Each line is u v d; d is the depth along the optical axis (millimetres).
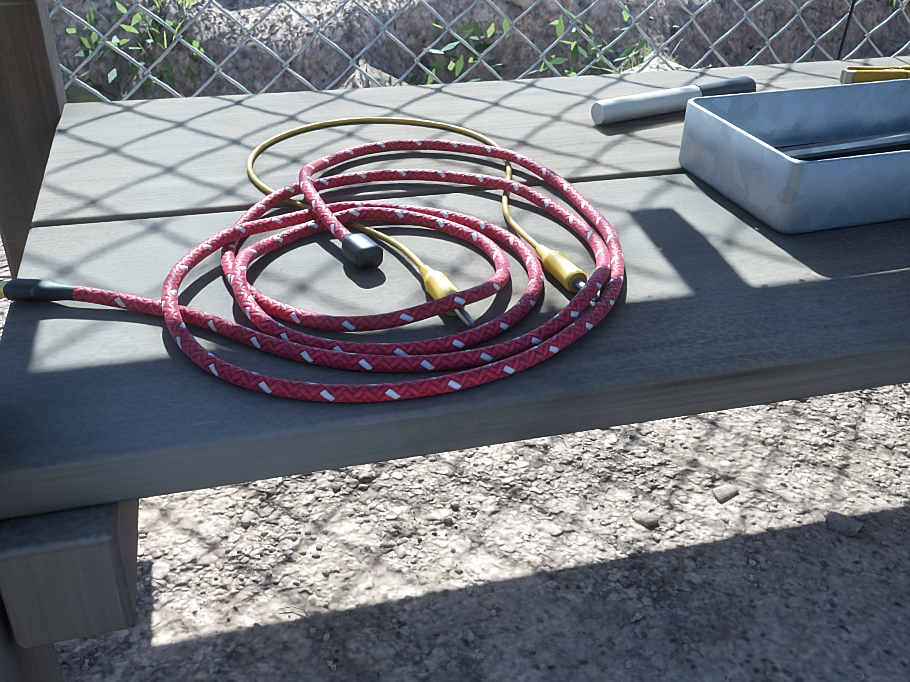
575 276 416
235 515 654
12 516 318
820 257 457
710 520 661
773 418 768
